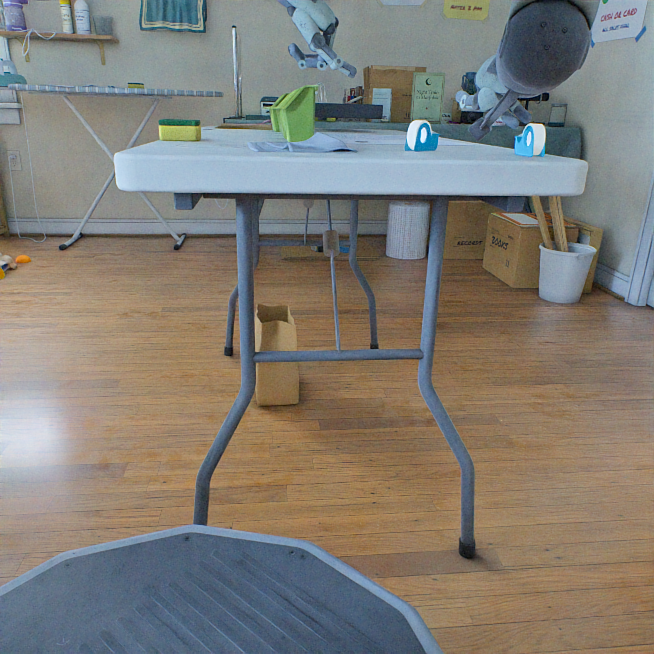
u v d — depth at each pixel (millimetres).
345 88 3518
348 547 1103
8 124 3391
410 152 818
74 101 3385
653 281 2523
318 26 857
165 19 3206
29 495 1227
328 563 712
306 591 669
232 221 3721
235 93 2840
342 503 1226
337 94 3526
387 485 1289
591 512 1219
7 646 593
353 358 971
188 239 3636
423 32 3454
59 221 3606
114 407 1591
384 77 3118
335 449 1420
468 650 899
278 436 1470
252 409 1599
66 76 3334
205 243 3541
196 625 622
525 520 1190
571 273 2513
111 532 1126
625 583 1037
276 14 3336
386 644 605
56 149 3467
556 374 1867
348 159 698
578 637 927
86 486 1260
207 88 3436
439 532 1149
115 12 3247
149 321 2233
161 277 2812
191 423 1521
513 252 2773
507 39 527
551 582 1034
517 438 1490
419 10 3409
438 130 2899
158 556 715
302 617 633
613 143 2728
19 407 1579
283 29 3367
